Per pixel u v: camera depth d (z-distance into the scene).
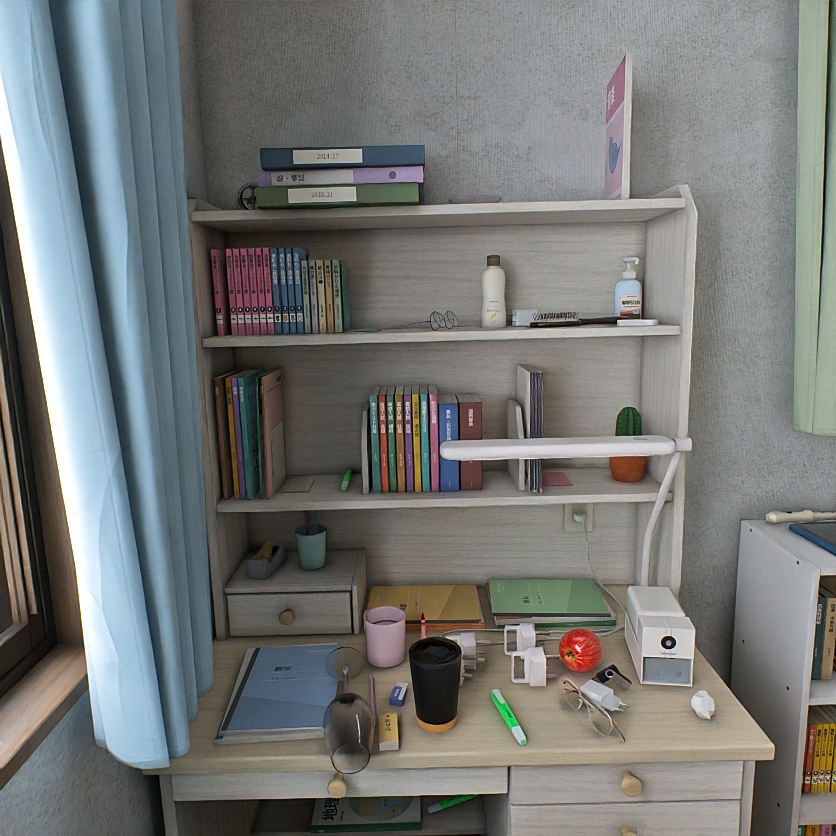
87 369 0.684
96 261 0.695
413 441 1.333
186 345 0.870
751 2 1.376
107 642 0.743
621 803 1.041
